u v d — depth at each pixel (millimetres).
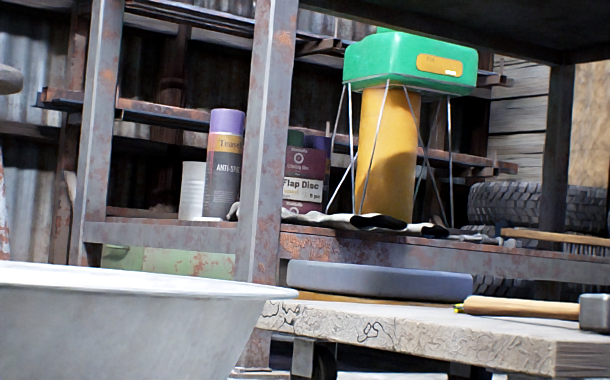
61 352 817
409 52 3045
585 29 2691
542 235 2114
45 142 4029
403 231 1923
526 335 1122
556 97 2953
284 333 1468
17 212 4021
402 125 3131
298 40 4205
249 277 1667
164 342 859
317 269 3070
